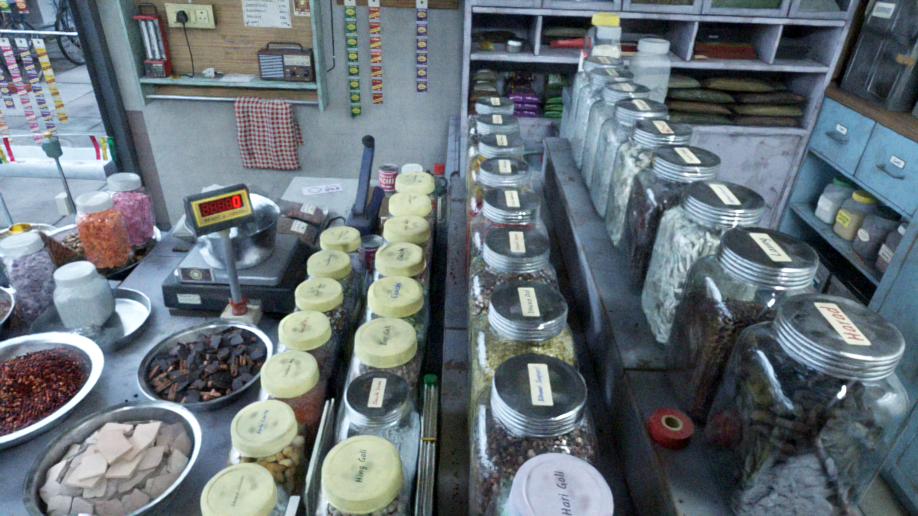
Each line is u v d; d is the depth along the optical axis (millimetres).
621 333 735
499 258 695
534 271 701
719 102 2332
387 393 712
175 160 2801
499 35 2384
